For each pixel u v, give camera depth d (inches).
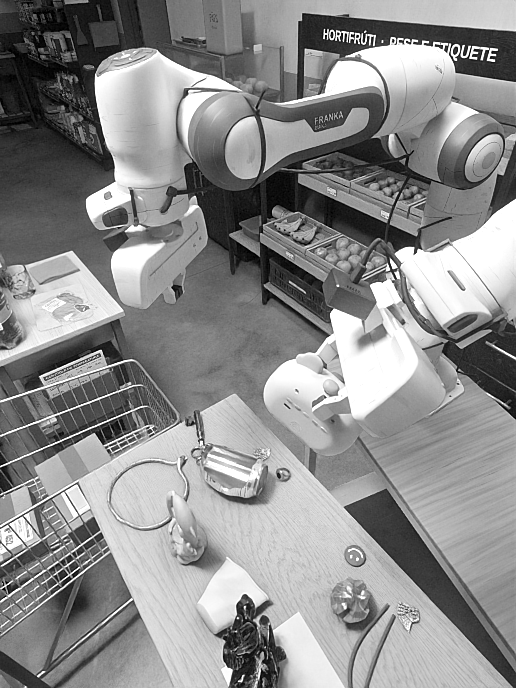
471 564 33.63
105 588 65.69
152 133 19.96
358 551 27.47
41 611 63.81
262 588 26.26
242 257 133.00
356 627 24.64
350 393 15.89
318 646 24.02
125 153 20.38
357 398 15.39
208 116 18.17
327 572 26.81
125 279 22.65
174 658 23.88
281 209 121.87
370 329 16.91
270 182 122.61
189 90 20.52
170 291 26.25
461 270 14.97
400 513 62.34
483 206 31.13
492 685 22.66
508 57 57.73
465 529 35.61
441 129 26.19
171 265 25.12
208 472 30.01
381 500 63.87
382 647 23.93
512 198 76.60
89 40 165.18
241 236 118.23
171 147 20.98
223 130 18.12
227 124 18.06
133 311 116.53
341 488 69.84
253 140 18.59
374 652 23.78
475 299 14.61
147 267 22.42
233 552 27.87
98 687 57.07
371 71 22.18
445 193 30.94
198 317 113.67
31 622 62.84
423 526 35.93
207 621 24.38
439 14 74.11
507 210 14.93
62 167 198.27
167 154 21.02
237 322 111.59
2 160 206.98
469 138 25.01
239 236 118.26
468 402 45.34
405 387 14.21
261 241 103.32
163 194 21.78
